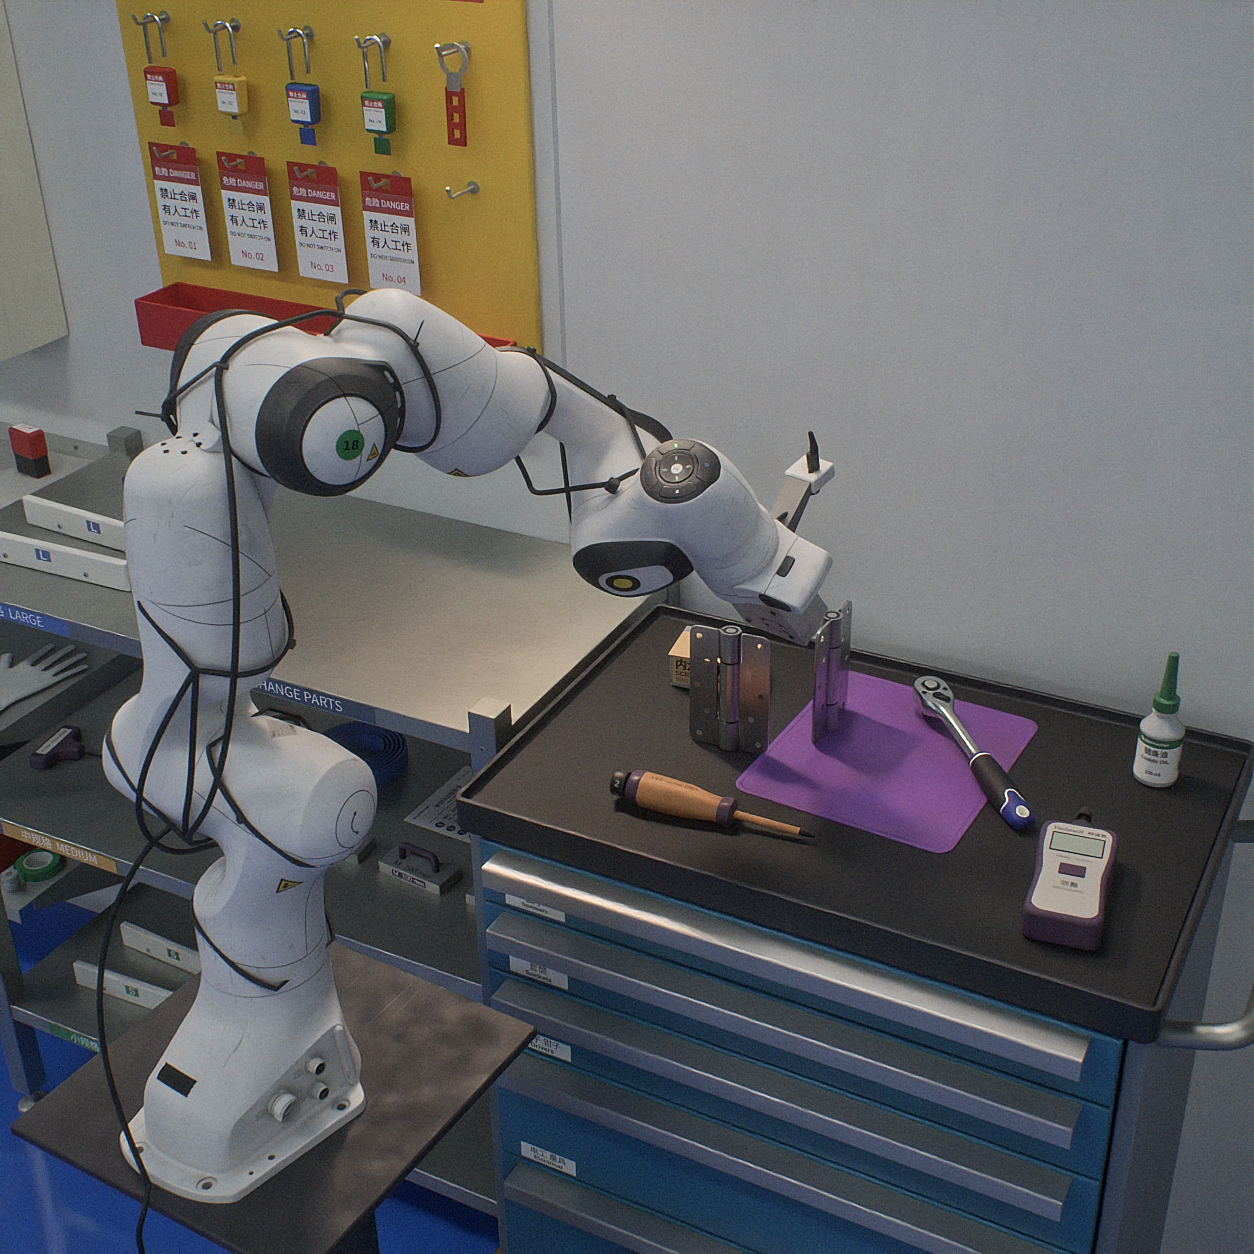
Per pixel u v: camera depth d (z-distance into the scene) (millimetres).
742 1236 1835
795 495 1660
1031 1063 1498
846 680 1877
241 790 1361
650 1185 1869
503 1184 1994
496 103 1995
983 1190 1592
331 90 2094
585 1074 1839
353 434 1239
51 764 2450
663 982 1685
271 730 1392
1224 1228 2244
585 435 1587
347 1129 1532
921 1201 1685
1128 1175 1570
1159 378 1785
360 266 2193
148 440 2534
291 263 2243
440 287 2148
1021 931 1565
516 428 1404
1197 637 1893
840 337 1934
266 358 1260
